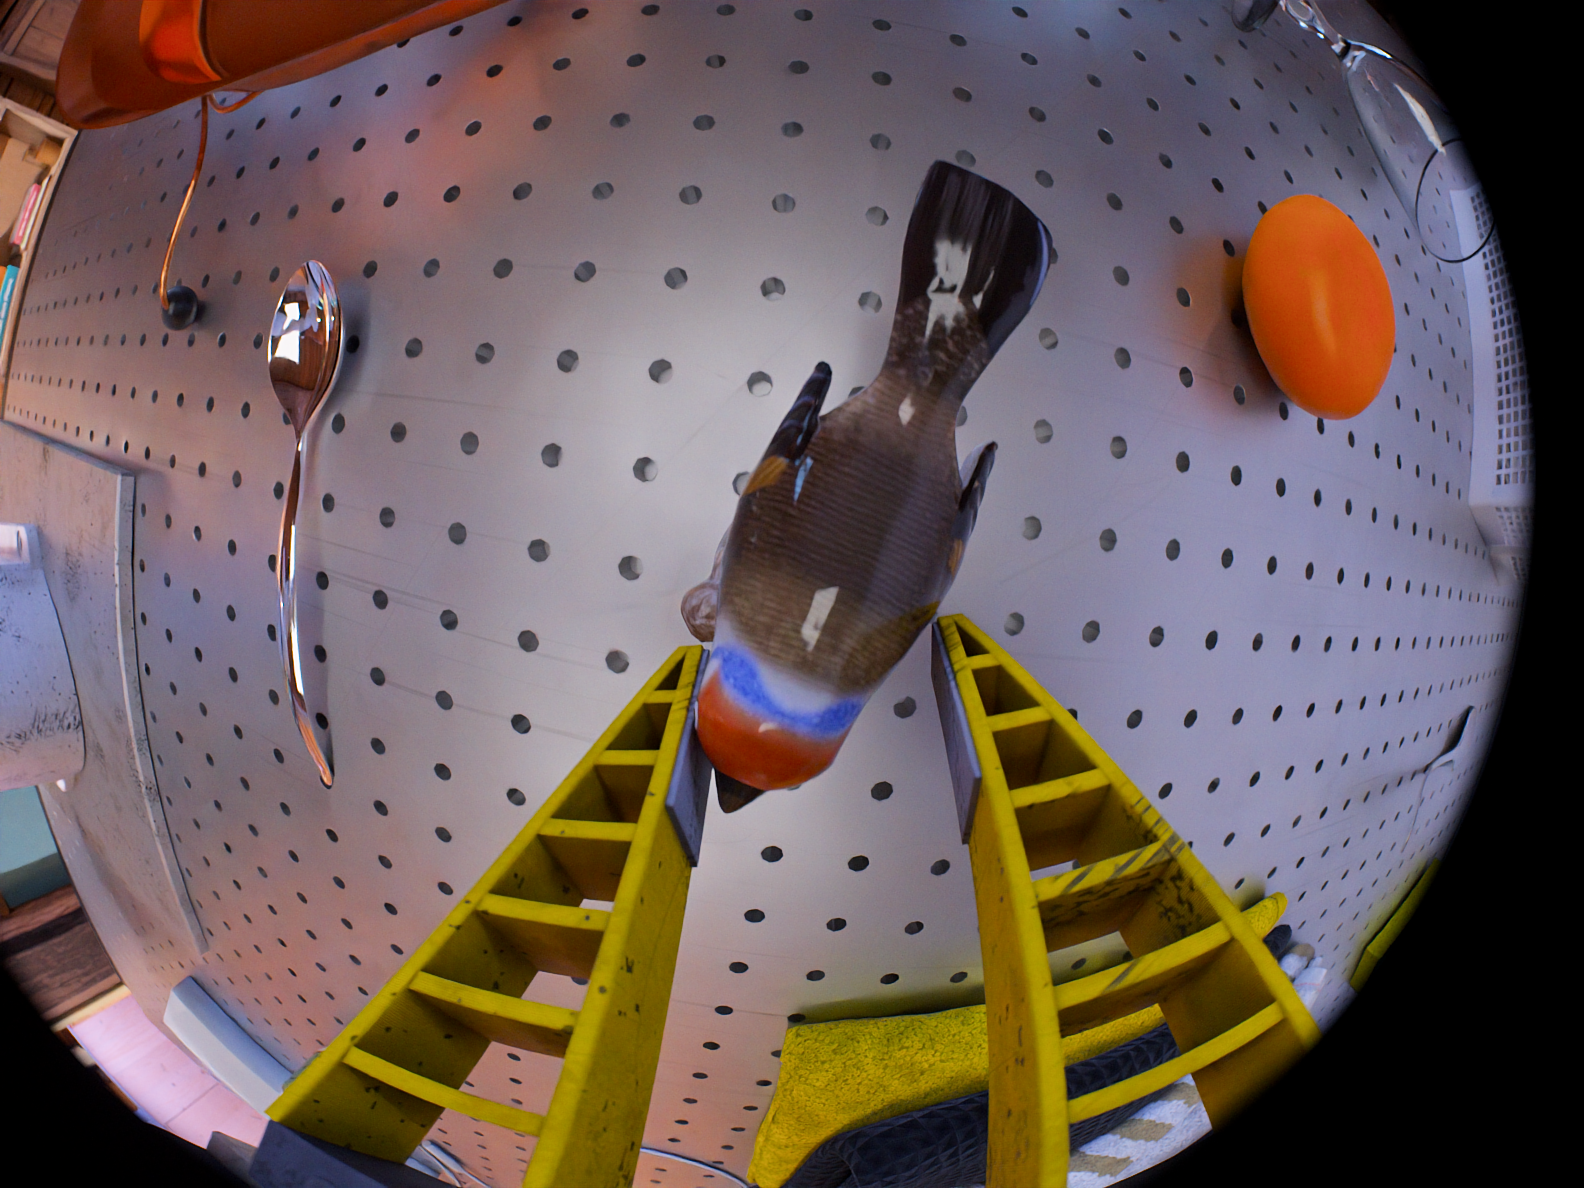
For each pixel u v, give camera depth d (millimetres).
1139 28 135
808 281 153
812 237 153
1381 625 114
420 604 167
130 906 212
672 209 159
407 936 168
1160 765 133
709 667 91
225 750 182
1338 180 118
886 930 145
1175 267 136
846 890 147
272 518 177
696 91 159
